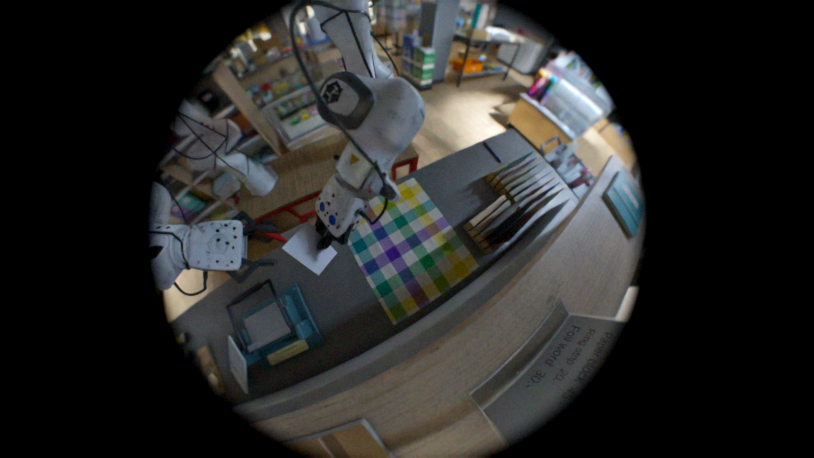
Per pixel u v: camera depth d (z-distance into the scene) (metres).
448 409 0.151
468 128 2.059
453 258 0.574
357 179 0.239
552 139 0.818
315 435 0.130
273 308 0.461
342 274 0.556
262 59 1.320
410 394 0.160
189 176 0.861
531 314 0.190
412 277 0.553
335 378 0.351
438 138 1.969
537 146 1.845
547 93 1.433
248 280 0.537
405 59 2.147
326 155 0.797
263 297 0.518
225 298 0.505
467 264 0.566
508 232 0.508
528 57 2.547
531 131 1.802
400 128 0.205
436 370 0.171
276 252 0.578
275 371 0.426
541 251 0.234
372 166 0.224
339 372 0.383
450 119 2.118
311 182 0.740
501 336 0.183
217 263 0.204
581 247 0.222
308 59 1.681
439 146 1.918
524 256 0.460
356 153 0.220
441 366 0.173
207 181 1.060
